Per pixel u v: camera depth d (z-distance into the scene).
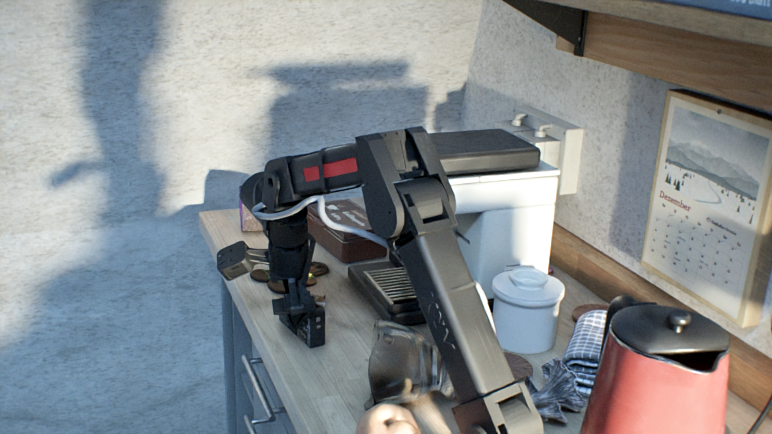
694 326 0.875
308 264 1.220
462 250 1.388
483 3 1.837
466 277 0.919
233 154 1.854
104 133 1.729
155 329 1.983
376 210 0.932
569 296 1.457
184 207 1.883
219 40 1.698
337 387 1.162
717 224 1.189
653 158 1.355
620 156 1.436
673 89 1.259
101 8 1.576
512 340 1.262
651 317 0.892
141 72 1.678
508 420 0.871
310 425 1.075
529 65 1.683
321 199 1.035
